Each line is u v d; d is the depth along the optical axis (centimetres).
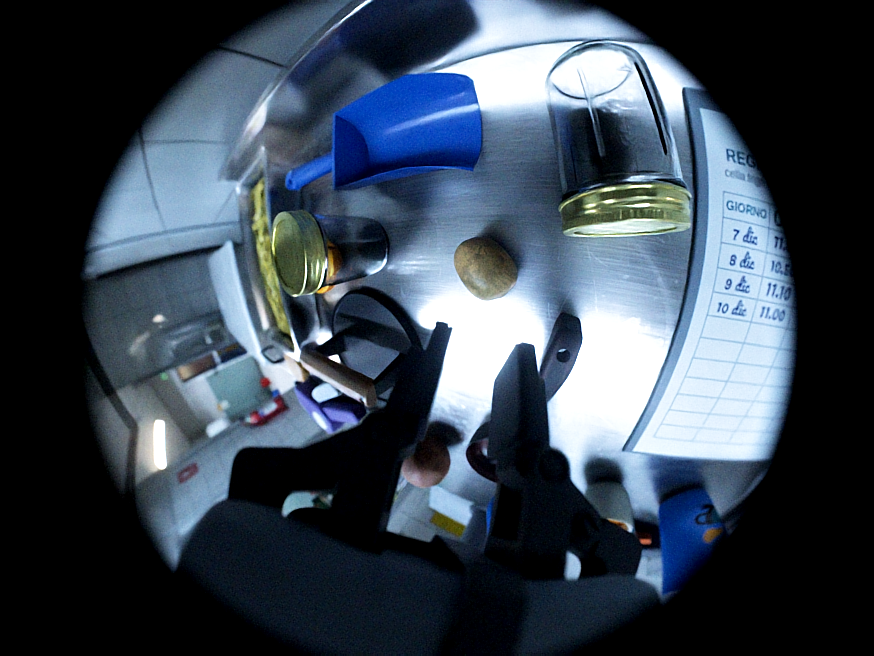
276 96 11.3
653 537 14.1
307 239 12.6
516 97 10.4
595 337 14.4
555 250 13.9
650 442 13.5
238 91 10.1
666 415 12.2
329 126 18.9
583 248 12.8
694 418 10.7
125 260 47.7
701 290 8.7
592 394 15.9
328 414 39.5
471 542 41.4
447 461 25.0
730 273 7.0
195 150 15.7
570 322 13.4
